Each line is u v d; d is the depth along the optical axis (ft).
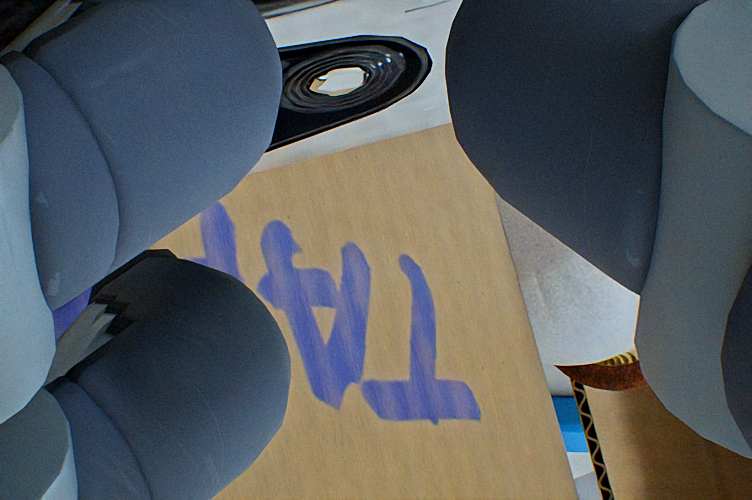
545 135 0.383
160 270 0.466
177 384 0.437
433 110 0.557
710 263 0.348
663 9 0.371
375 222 0.965
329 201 0.933
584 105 0.373
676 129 0.347
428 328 0.965
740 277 0.342
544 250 1.174
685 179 0.347
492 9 0.399
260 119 0.404
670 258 0.362
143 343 0.439
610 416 1.569
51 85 0.362
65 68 0.366
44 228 0.357
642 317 0.388
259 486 0.778
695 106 0.336
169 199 0.385
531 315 1.181
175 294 0.453
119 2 0.384
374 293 0.932
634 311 1.190
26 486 0.391
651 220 0.369
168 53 0.381
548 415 1.044
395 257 0.967
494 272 1.061
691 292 0.357
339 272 0.911
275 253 0.868
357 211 0.953
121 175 0.370
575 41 0.379
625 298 1.177
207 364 0.444
